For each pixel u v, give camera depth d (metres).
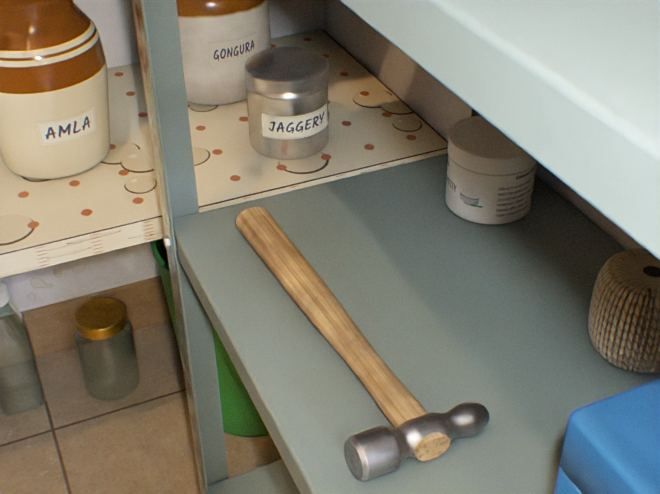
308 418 0.652
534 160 0.822
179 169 0.835
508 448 0.628
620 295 0.656
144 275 1.453
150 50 0.763
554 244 0.819
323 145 1.054
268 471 1.089
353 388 0.676
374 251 0.813
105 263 1.411
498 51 0.268
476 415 0.625
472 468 0.614
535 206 0.868
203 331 0.949
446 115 1.069
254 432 1.295
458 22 0.285
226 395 1.251
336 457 0.623
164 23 0.756
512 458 0.621
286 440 0.636
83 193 0.988
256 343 0.717
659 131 0.222
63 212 0.958
